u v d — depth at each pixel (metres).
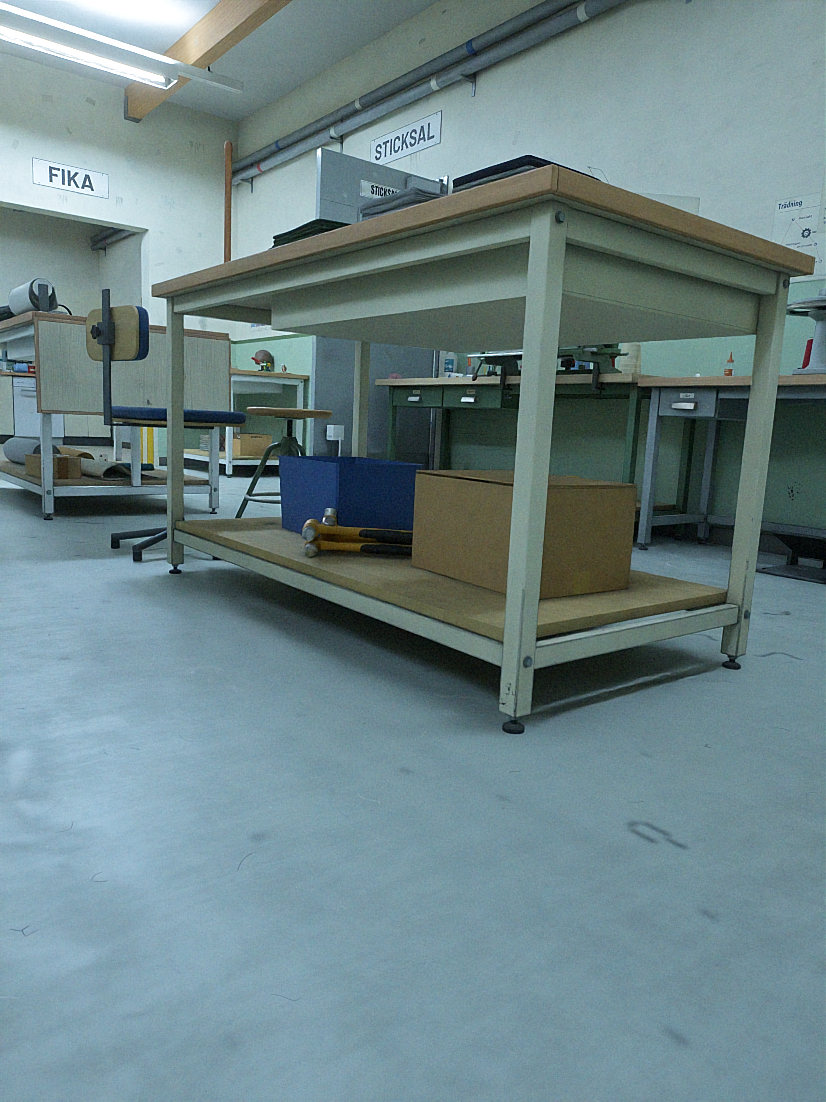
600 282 1.318
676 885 0.889
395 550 1.941
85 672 1.512
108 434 10.613
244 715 1.333
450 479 1.714
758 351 1.634
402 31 5.350
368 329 1.887
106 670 1.529
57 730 1.235
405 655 1.719
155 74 5.382
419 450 5.328
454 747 1.241
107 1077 0.599
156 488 3.786
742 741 1.321
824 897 0.879
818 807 1.095
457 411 5.144
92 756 1.149
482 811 1.039
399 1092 0.597
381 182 4.825
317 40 5.648
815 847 0.987
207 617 1.961
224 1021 0.659
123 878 0.854
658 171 3.868
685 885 0.890
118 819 0.976
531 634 1.286
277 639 1.796
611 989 0.718
